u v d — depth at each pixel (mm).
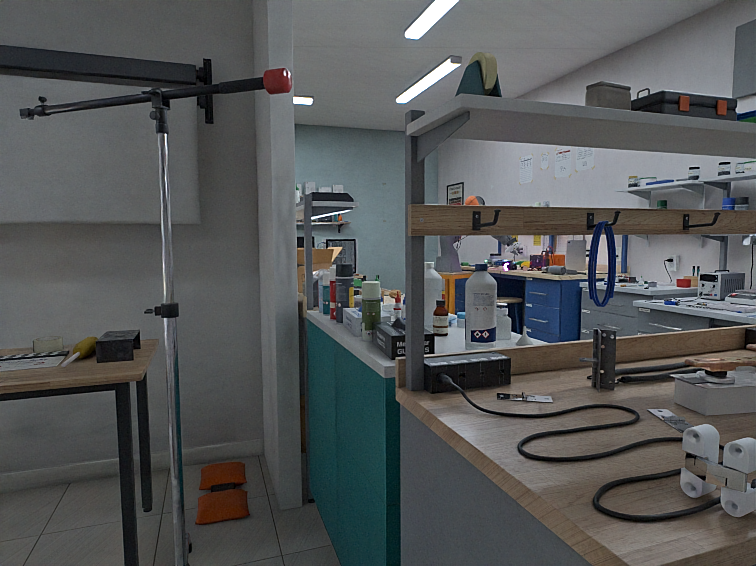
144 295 2420
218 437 2591
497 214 888
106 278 2359
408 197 940
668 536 489
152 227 2408
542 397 913
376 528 1260
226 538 1919
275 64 1962
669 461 653
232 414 2605
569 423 789
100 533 1957
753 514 526
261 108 2245
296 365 2086
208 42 2426
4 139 2018
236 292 2563
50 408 2325
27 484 2308
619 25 3446
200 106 2269
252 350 2613
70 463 2371
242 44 2478
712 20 3177
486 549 701
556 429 765
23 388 1480
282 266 2034
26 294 2257
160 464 2495
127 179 2177
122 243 2370
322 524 2008
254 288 2592
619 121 817
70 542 1900
